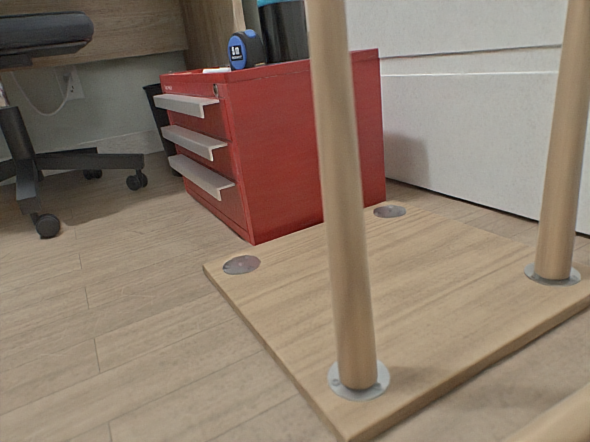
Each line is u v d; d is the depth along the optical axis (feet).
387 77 2.960
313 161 2.503
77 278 2.427
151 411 1.423
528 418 1.216
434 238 2.180
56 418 1.453
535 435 1.045
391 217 2.487
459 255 1.989
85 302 2.160
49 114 4.801
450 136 2.624
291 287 1.918
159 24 4.927
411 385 1.303
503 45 2.175
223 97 2.286
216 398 1.437
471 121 2.460
